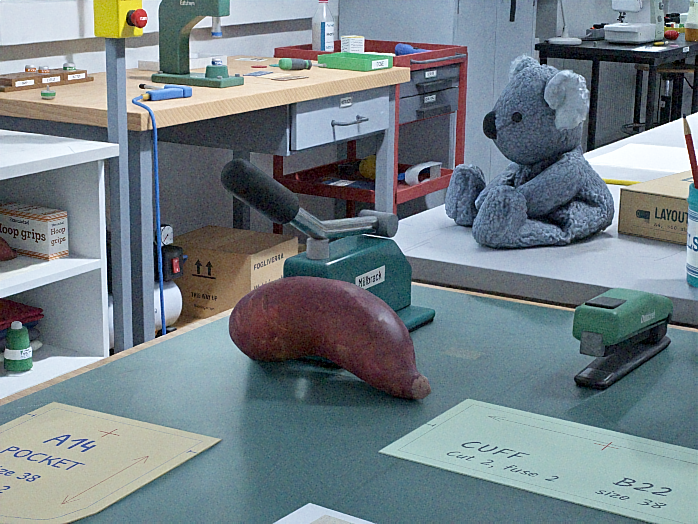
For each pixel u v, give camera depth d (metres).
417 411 0.997
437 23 4.514
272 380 1.060
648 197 1.468
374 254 1.156
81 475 0.869
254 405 1.005
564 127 1.417
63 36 3.488
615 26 6.136
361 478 0.875
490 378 1.073
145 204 2.938
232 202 4.330
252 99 3.180
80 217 2.872
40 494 0.839
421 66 4.081
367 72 3.689
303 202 4.700
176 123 2.943
